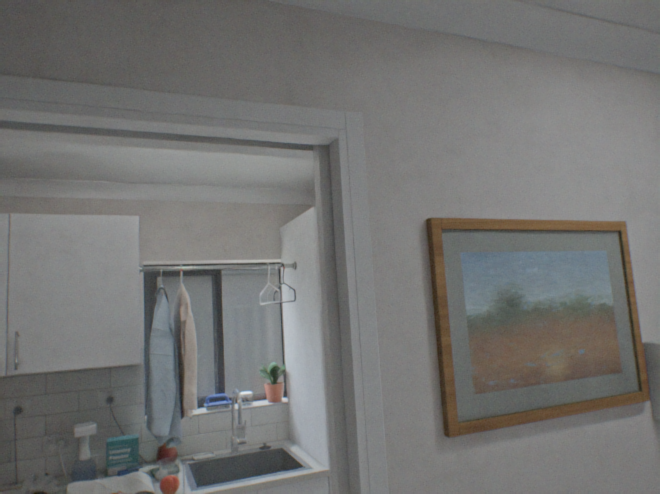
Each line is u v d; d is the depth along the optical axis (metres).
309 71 1.097
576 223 1.312
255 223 3.040
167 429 2.166
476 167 1.238
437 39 1.247
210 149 1.117
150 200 2.824
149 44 0.971
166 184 2.792
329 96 1.107
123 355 2.356
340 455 1.055
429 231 1.145
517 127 1.309
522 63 1.348
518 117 1.315
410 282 1.121
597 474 1.251
